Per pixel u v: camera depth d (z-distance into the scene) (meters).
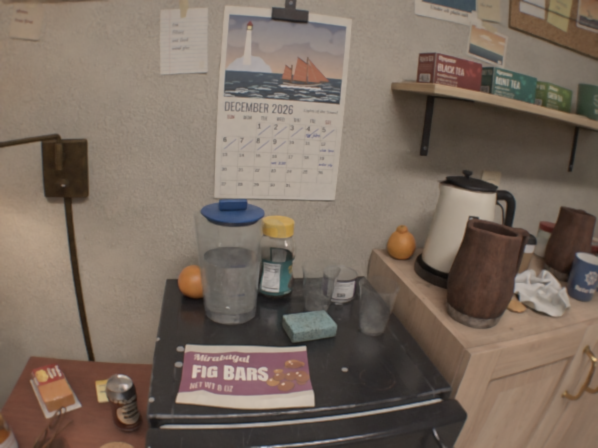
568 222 0.836
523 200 1.081
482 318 0.650
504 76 0.801
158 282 0.939
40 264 0.863
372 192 0.974
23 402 0.736
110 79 0.773
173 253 0.923
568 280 0.798
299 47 0.828
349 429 0.511
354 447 0.498
